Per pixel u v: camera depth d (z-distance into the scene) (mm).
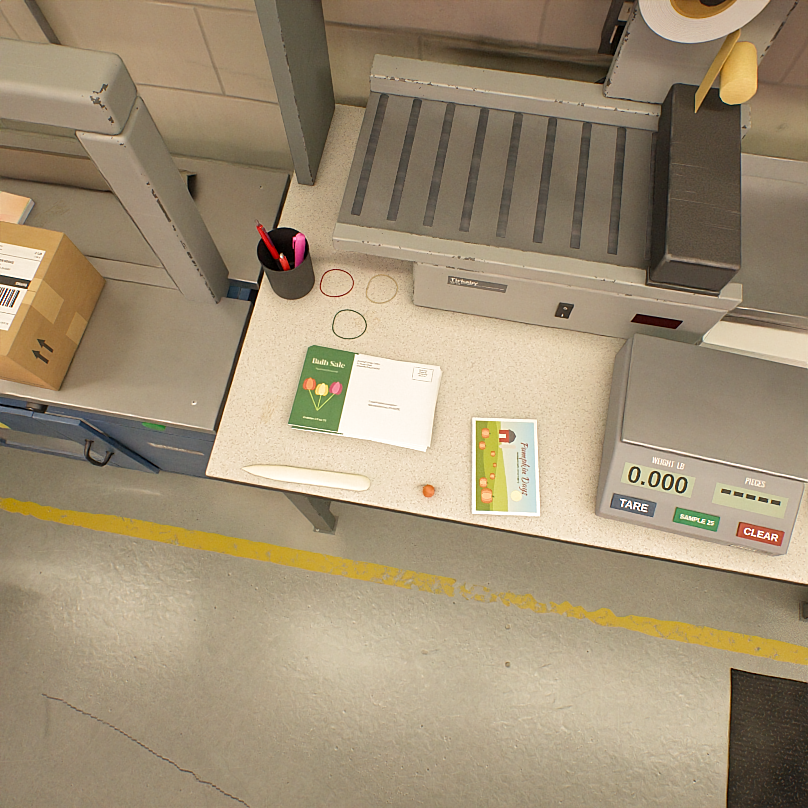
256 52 1172
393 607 1725
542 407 991
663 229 826
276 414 987
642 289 875
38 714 1637
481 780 1584
